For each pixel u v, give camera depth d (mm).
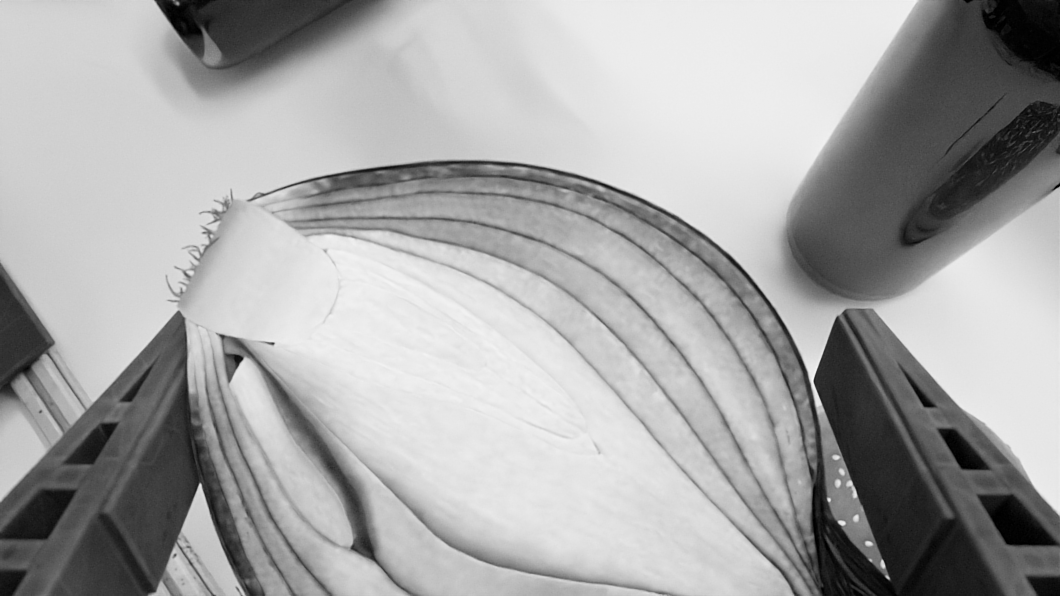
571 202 81
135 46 447
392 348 84
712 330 82
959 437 80
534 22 430
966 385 352
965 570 71
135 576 79
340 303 84
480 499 86
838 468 298
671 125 403
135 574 79
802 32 414
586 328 83
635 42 420
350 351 84
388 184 82
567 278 82
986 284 365
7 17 461
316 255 83
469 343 83
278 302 84
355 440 86
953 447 81
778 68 408
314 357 85
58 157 429
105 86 441
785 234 380
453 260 82
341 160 413
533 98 415
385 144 414
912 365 89
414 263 83
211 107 430
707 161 396
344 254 83
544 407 84
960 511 72
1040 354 353
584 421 84
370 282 83
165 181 419
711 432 84
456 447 85
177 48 444
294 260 83
